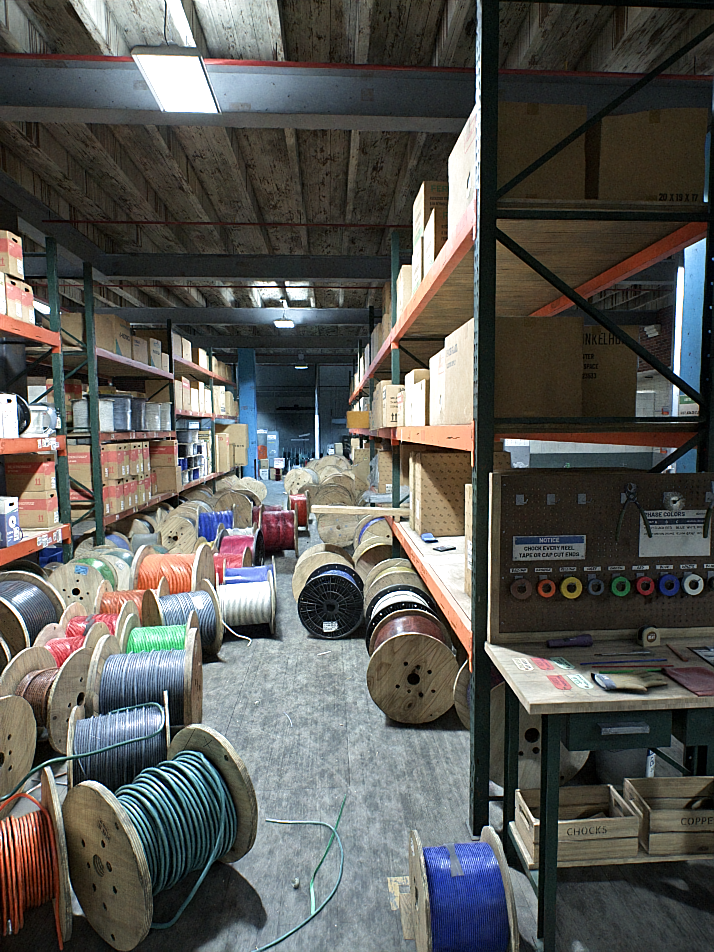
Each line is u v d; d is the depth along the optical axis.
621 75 3.993
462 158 2.545
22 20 3.872
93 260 8.131
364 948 1.906
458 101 4.253
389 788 2.753
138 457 7.460
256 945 1.920
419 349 6.337
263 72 4.134
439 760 2.982
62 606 4.156
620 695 1.802
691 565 2.256
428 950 1.663
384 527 6.619
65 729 2.970
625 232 2.578
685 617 2.275
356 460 8.633
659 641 2.209
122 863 1.822
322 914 2.041
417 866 1.838
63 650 3.524
